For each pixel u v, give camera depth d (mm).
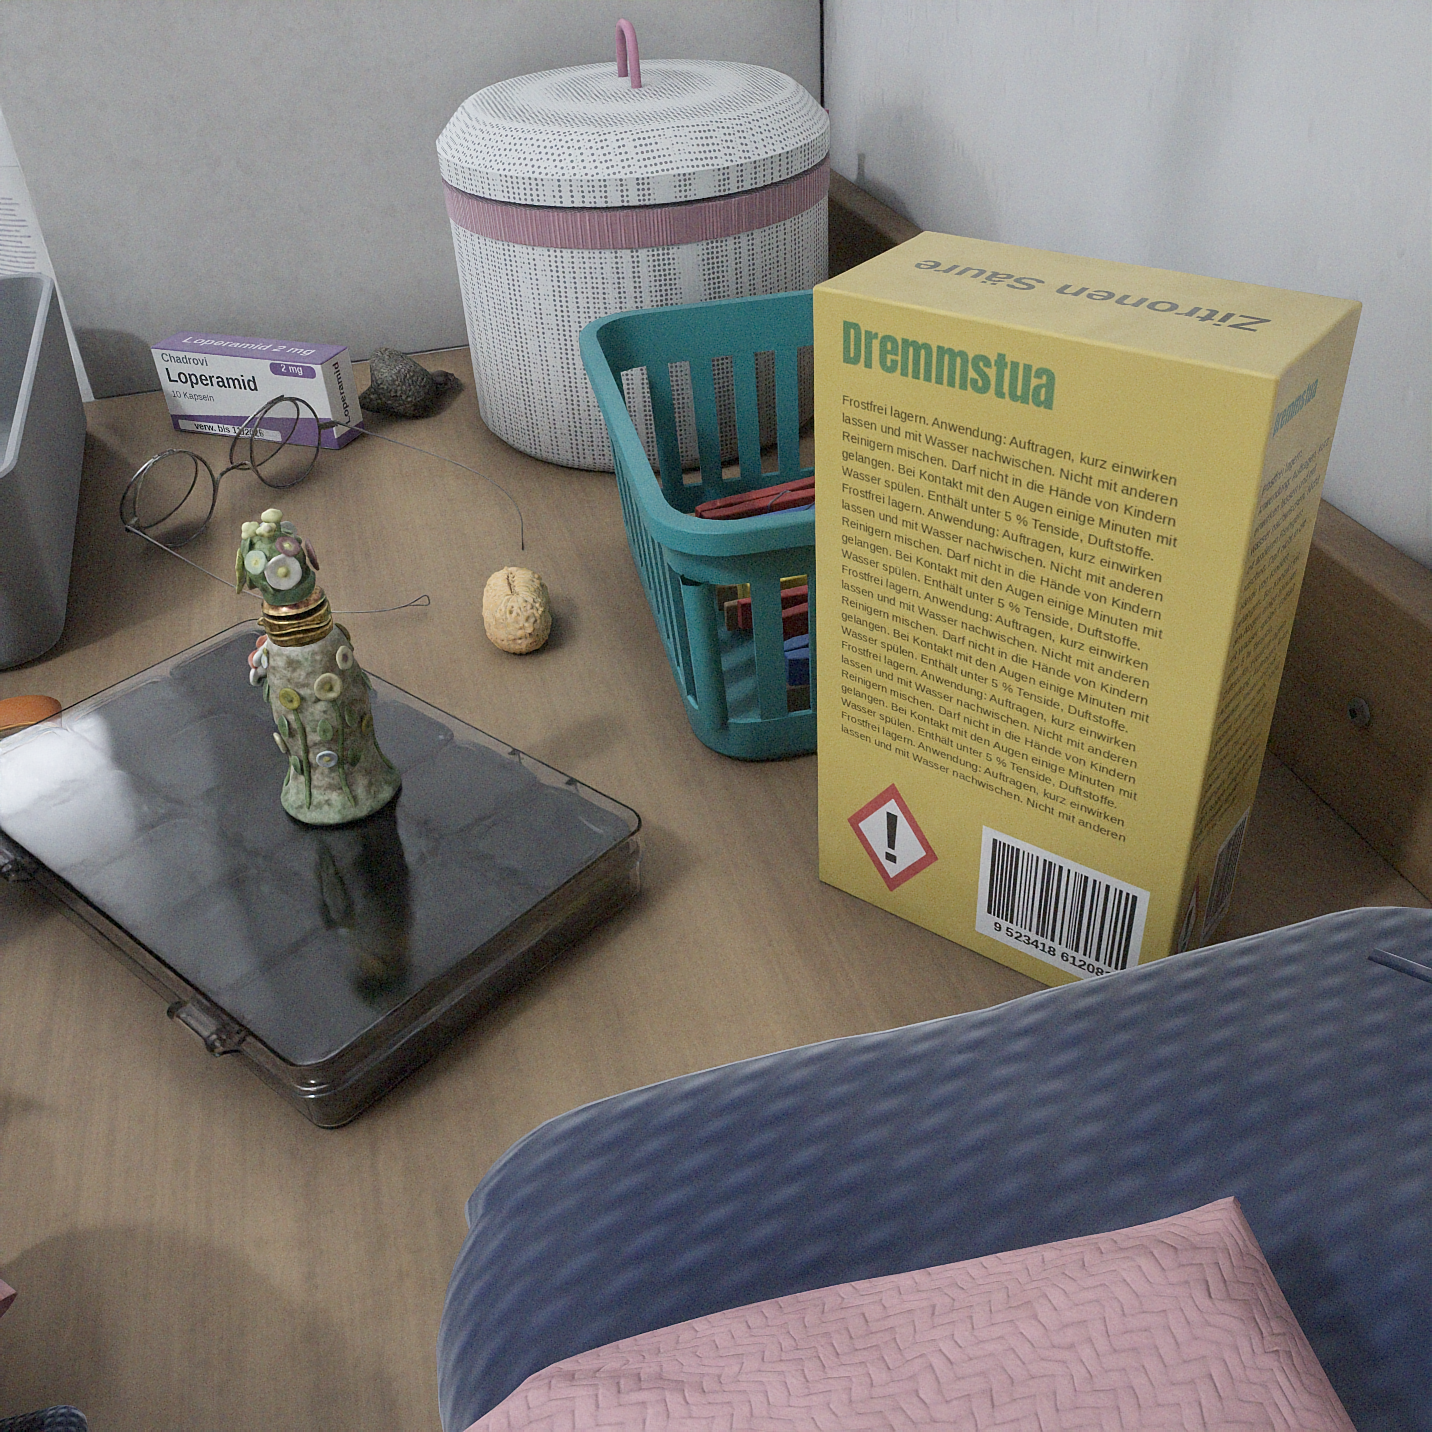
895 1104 249
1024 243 535
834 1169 236
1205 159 417
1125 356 248
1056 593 282
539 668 468
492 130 532
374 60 639
